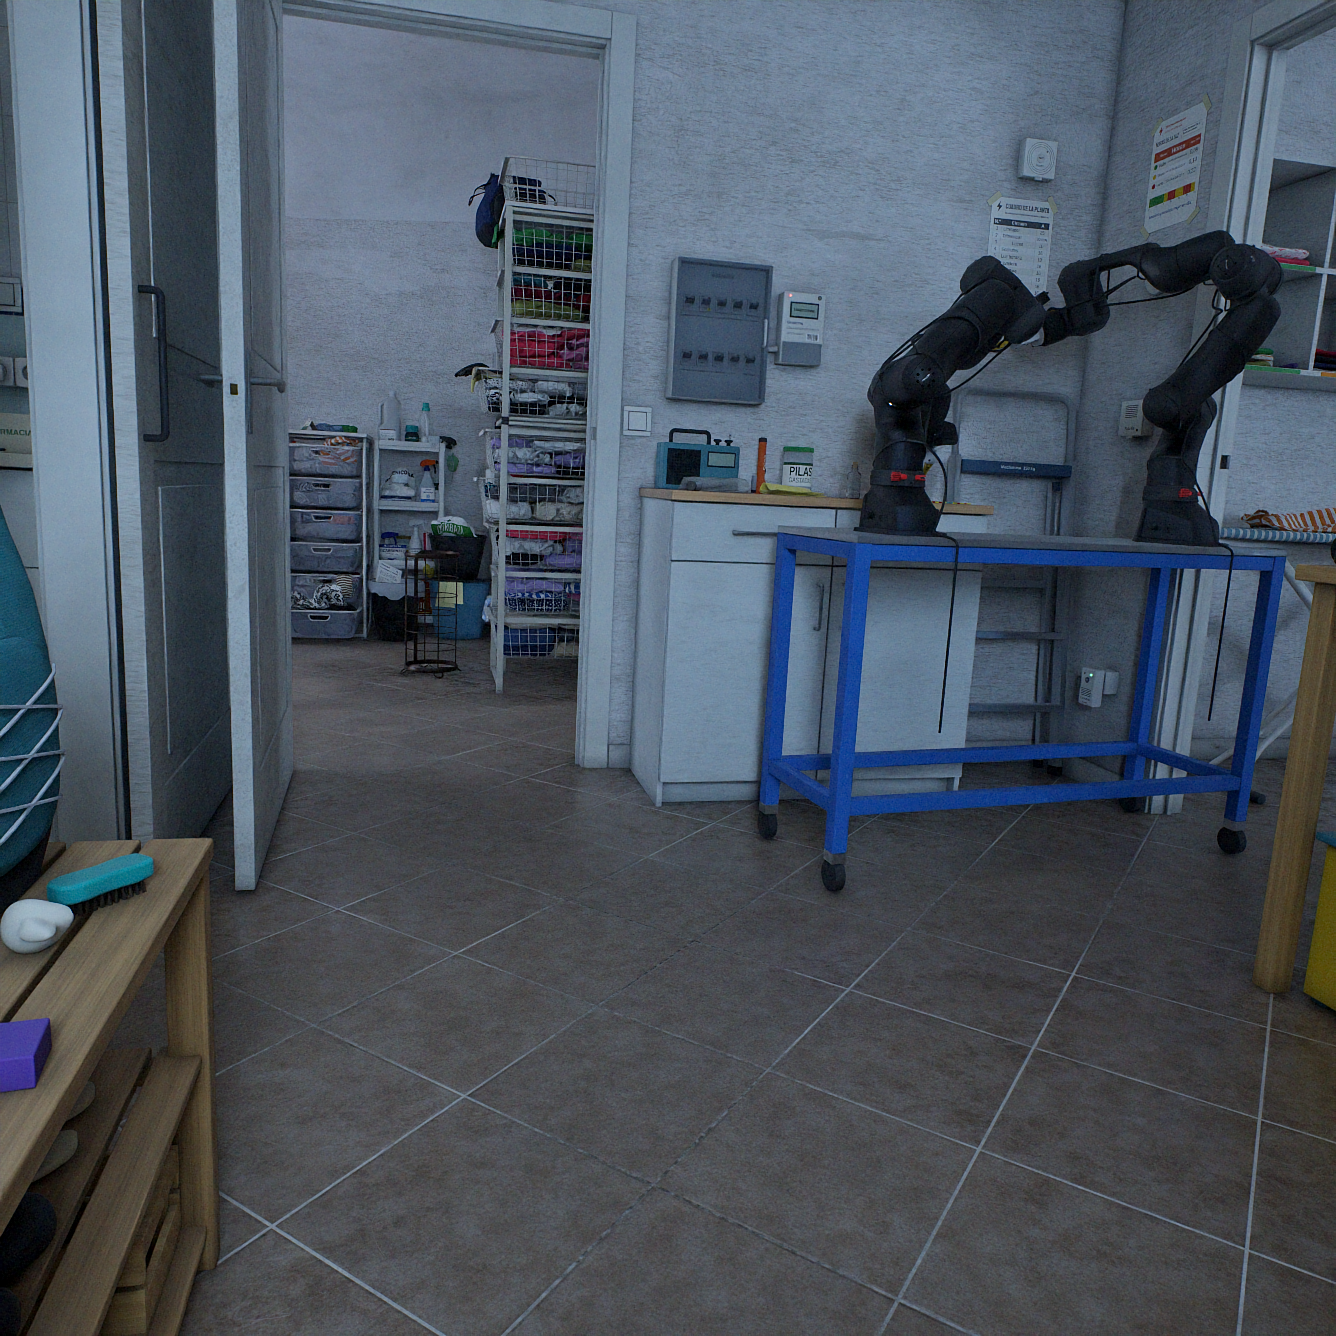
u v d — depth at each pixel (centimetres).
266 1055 152.6
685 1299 110.7
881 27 294.6
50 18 169.9
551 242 395.3
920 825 274.9
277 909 202.9
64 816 192.7
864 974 187.9
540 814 268.3
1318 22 247.1
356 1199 123.4
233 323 190.2
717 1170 131.9
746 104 290.1
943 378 220.1
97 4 170.8
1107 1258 119.9
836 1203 126.9
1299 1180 135.7
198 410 232.3
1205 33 277.2
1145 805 296.0
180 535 217.1
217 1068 148.7
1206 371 245.3
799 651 278.6
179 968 104.8
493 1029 162.9
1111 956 200.6
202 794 240.0
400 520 587.2
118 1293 93.6
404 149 540.7
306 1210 121.2
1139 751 291.4
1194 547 241.0
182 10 214.8
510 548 410.0
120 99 174.0
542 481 405.3
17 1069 62.2
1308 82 327.2
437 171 552.5
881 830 269.2
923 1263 117.7
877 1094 150.4
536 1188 126.9
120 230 177.4
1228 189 267.2
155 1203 97.9
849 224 302.7
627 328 293.9
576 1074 151.7
